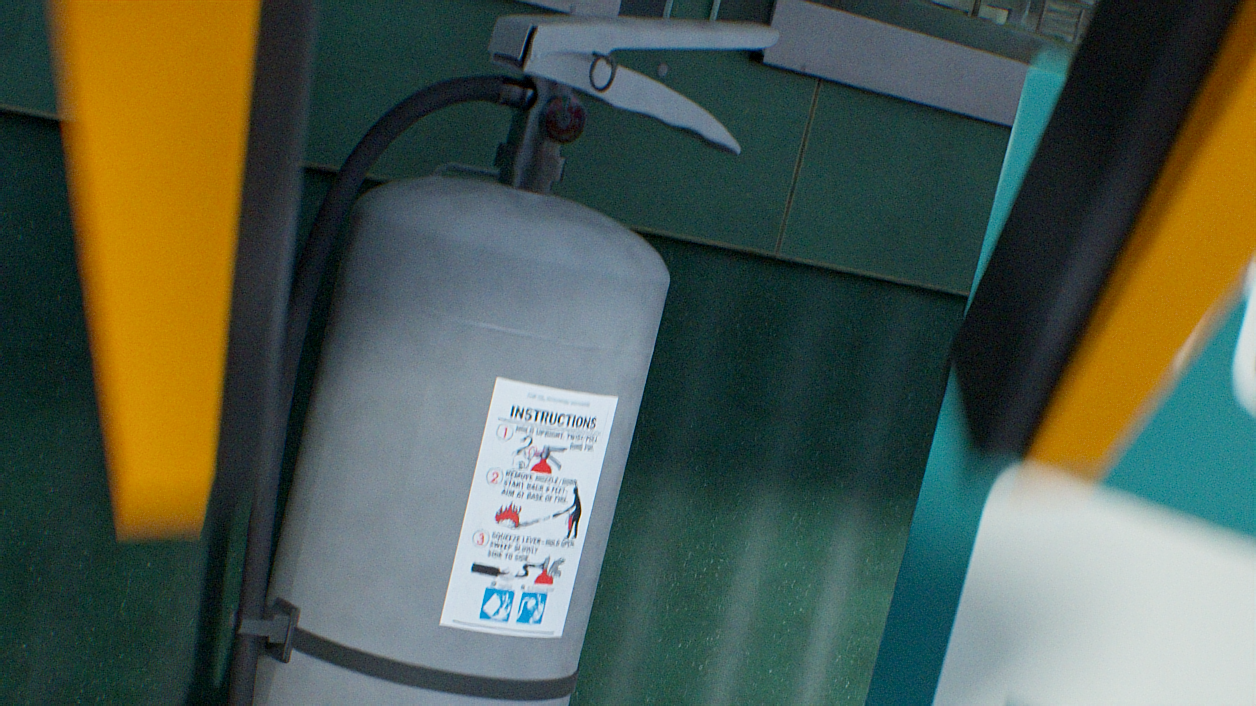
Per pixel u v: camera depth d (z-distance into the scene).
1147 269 0.101
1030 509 0.235
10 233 1.864
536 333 1.794
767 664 2.399
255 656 1.841
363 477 1.814
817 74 2.208
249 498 0.106
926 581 0.242
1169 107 0.094
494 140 2.052
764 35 1.919
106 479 1.960
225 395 0.101
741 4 2.158
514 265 1.781
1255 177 0.096
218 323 0.096
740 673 2.386
